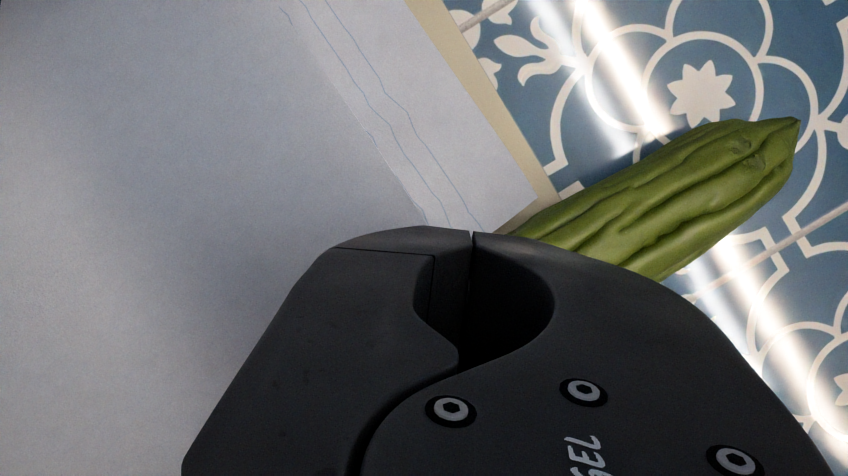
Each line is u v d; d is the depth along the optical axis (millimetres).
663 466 61
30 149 170
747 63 203
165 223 174
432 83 203
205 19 169
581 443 62
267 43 170
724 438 66
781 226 207
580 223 175
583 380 74
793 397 211
